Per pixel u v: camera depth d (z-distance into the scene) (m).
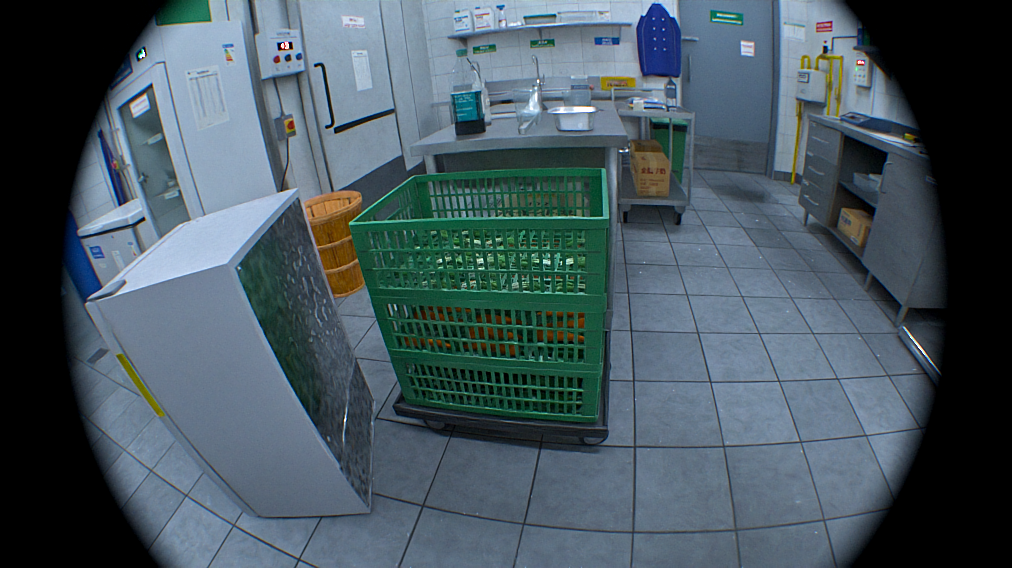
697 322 1.643
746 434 1.096
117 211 1.846
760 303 1.695
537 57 3.379
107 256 1.744
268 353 0.673
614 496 1.009
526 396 1.132
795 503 0.834
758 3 2.613
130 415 1.335
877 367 1.173
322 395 0.909
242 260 0.626
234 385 0.693
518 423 1.085
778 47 2.715
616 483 1.046
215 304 0.598
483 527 0.969
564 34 3.199
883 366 1.166
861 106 1.983
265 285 0.712
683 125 3.124
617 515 0.953
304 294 0.926
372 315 1.961
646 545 0.856
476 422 1.125
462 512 1.016
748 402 1.210
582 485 1.058
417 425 1.325
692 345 1.521
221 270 0.571
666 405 1.275
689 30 2.983
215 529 0.905
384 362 1.635
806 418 1.081
